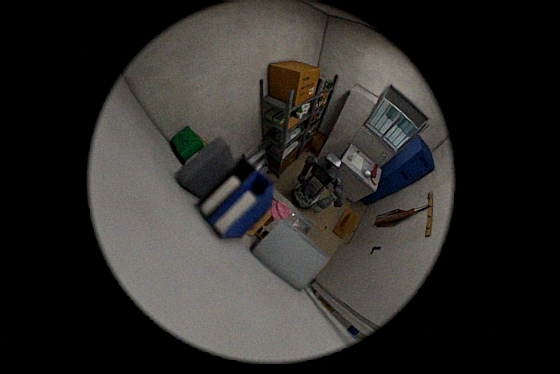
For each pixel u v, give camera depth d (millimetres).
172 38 235
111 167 75
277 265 454
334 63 1213
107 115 76
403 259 550
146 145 261
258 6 304
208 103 824
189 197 381
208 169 427
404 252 593
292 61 1015
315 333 114
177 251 124
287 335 90
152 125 493
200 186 446
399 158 1275
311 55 1148
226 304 103
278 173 2367
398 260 601
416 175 987
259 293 194
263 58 821
